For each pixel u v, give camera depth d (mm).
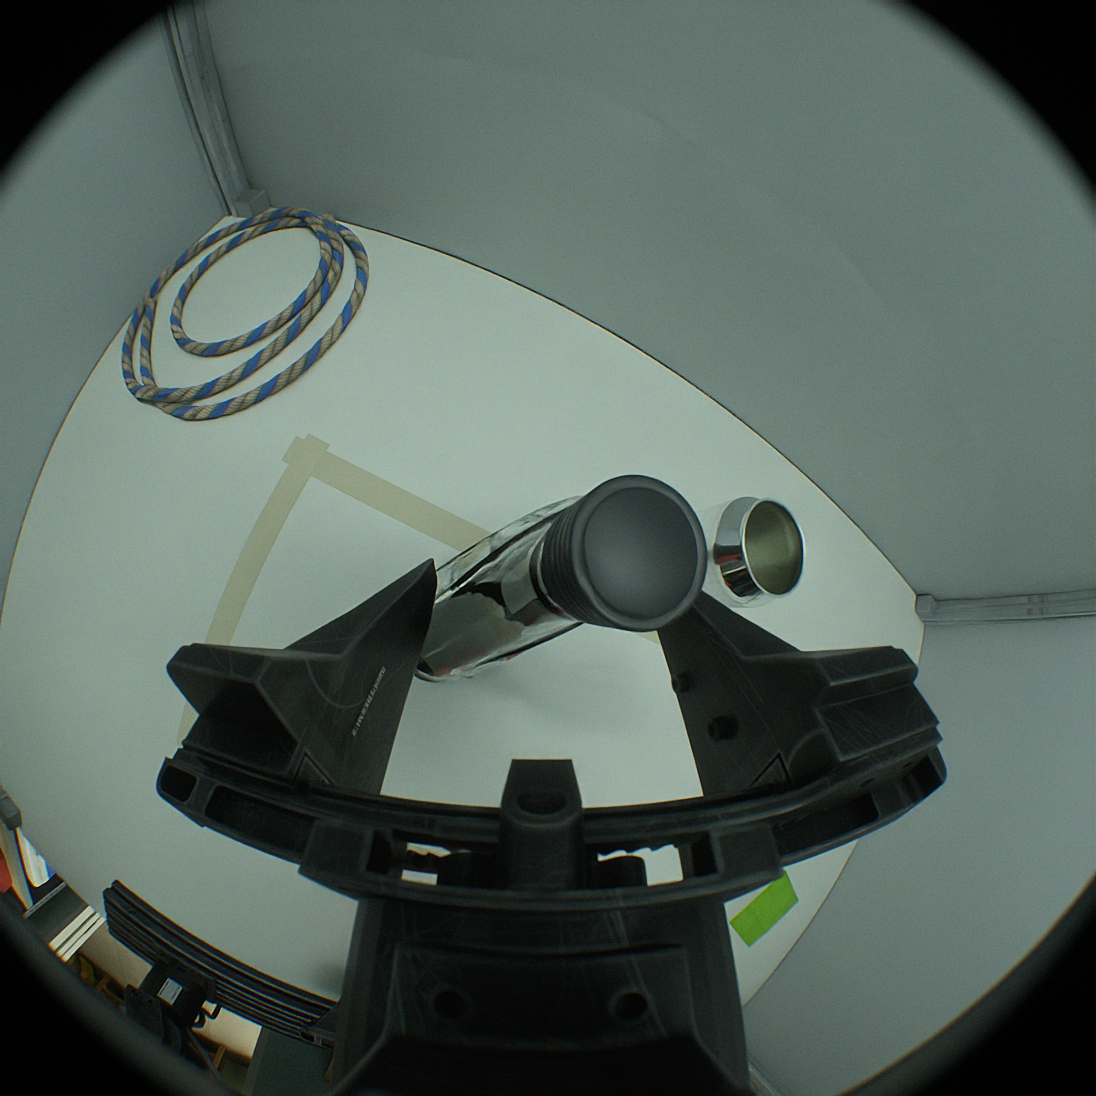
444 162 184
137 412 197
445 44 86
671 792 274
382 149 175
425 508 254
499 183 196
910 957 135
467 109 137
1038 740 155
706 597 98
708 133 114
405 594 101
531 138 153
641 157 146
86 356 162
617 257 231
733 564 185
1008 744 197
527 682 258
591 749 263
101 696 163
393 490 250
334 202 236
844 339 194
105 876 116
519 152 166
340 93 118
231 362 225
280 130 145
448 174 195
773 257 172
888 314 154
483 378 276
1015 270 58
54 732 133
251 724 54
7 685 110
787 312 204
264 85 92
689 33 57
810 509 349
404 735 233
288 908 182
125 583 185
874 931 211
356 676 78
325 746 65
